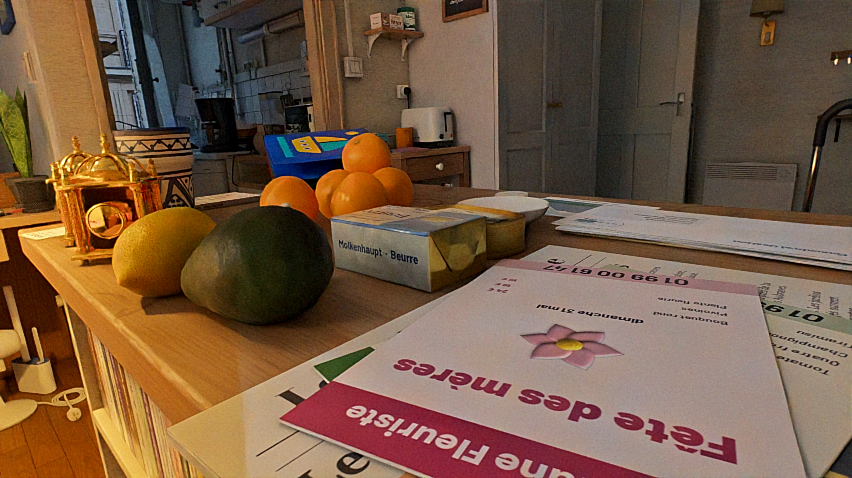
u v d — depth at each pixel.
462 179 2.211
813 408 0.154
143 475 0.510
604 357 0.190
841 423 0.146
